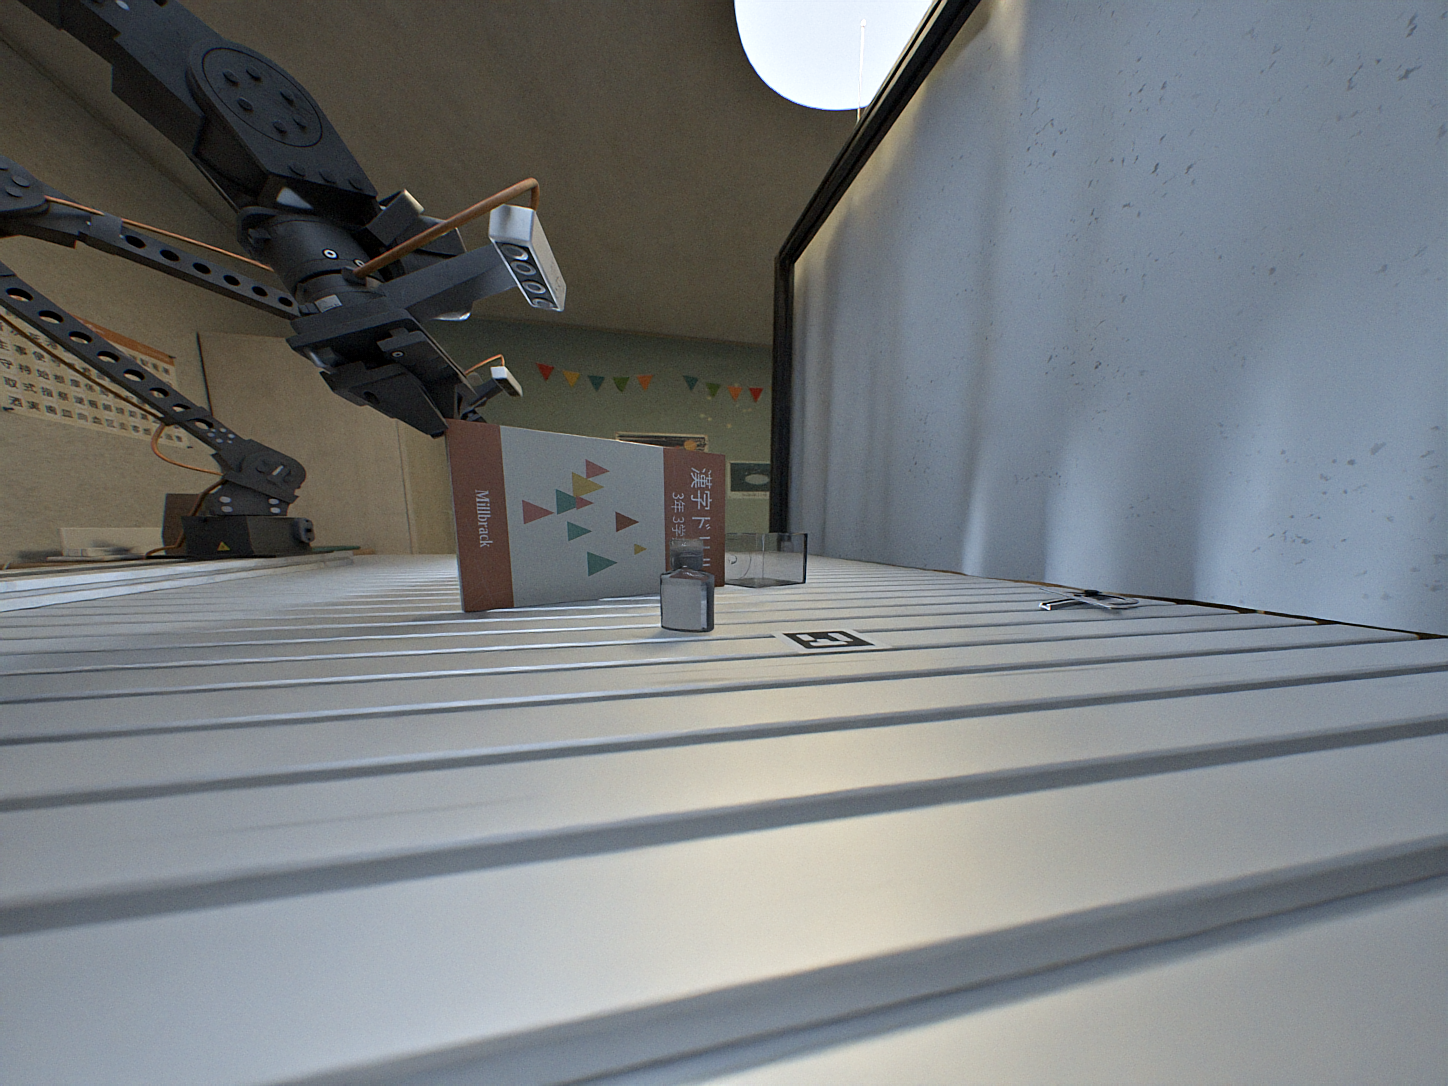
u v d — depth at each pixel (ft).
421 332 0.946
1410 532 0.987
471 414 2.737
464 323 8.222
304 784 0.392
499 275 1.069
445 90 4.012
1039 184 1.785
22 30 3.533
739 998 0.217
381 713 0.558
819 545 3.828
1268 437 1.225
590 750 0.474
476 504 1.174
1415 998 0.214
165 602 1.343
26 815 0.349
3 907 0.269
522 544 1.258
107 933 0.248
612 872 0.292
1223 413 1.329
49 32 3.547
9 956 0.234
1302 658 0.779
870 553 3.078
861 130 2.630
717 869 0.295
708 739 0.500
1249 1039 0.197
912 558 2.616
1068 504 1.753
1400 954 0.237
